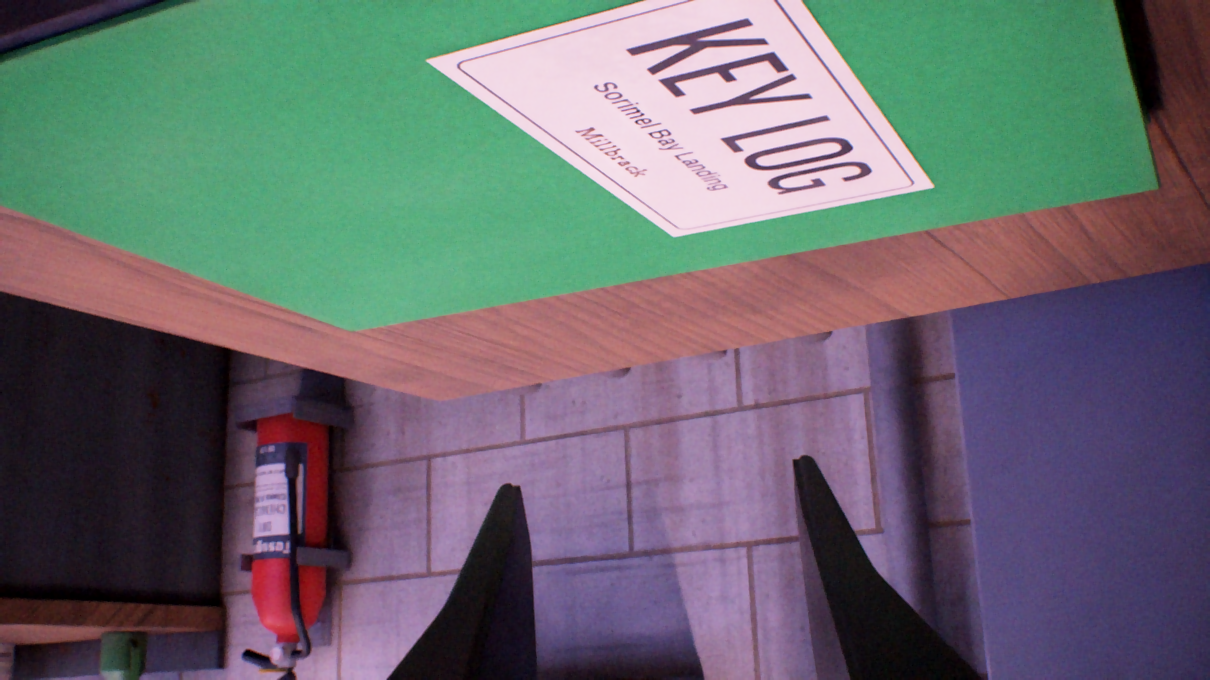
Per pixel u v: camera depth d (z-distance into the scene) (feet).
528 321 1.663
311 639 7.845
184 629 7.990
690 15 0.790
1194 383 1.773
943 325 6.221
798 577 6.338
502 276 1.272
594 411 7.152
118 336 8.016
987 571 1.865
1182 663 1.710
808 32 0.816
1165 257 1.503
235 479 8.492
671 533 6.749
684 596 6.635
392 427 7.885
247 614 8.188
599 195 1.074
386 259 1.210
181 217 1.087
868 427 6.311
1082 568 1.799
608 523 6.958
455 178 1.027
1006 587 1.846
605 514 6.979
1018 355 1.906
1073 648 1.783
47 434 7.484
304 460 7.705
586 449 7.128
